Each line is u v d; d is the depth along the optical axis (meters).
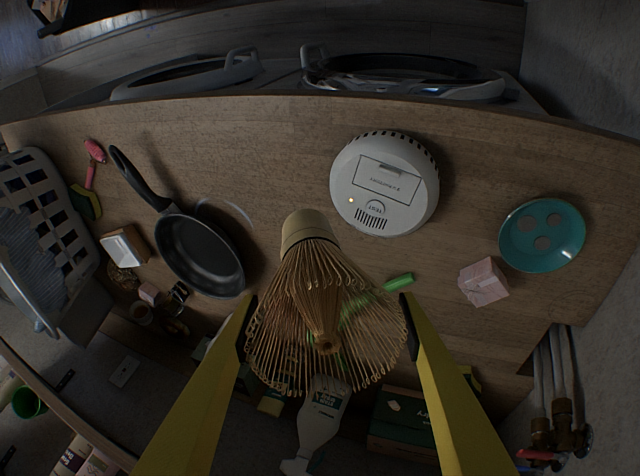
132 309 0.877
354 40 1.146
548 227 0.335
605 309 0.353
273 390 0.769
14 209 0.540
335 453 0.730
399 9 1.013
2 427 0.705
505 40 0.937
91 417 0.792
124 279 0.791
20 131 0.637
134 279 0.802
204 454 0.075
